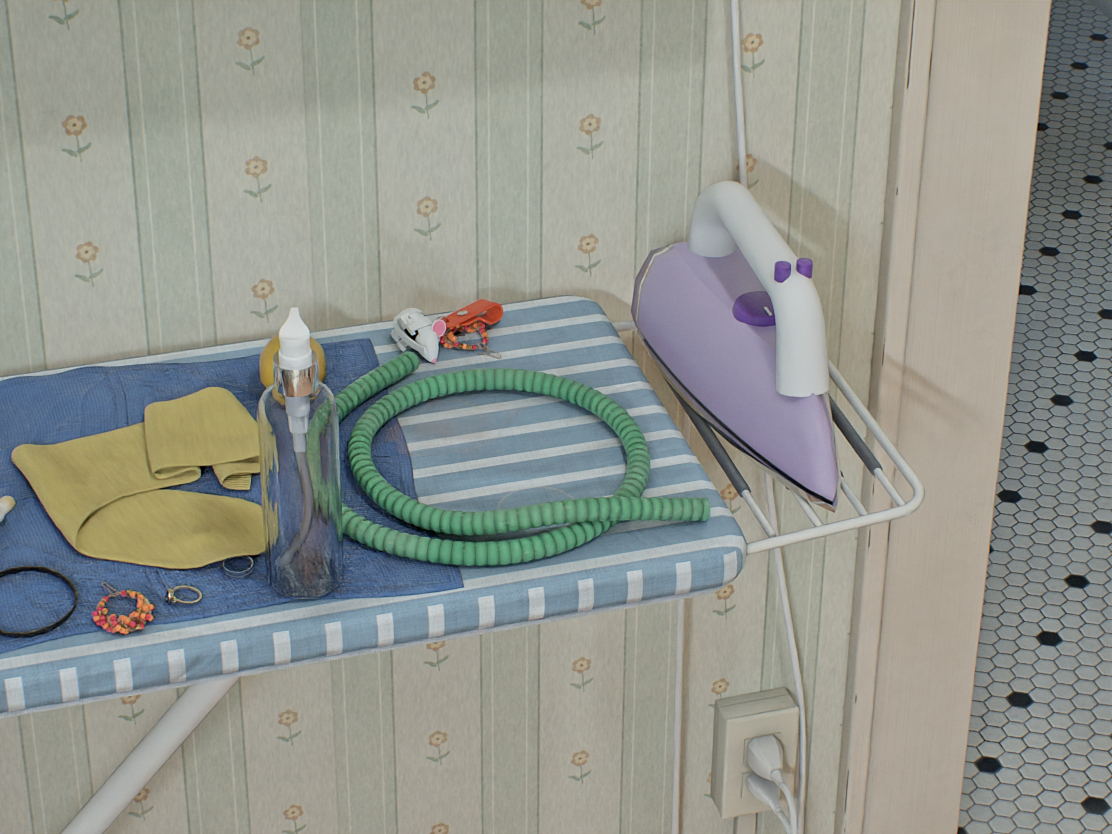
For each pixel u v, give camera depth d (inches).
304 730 90.11
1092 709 120.02
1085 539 131.20
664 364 79.48
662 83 81.30
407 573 69.73
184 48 76.15
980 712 119.78
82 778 88.42
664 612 92.07
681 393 78.27
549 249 83.17
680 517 71.31
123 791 79.17
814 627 94.43
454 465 74.09
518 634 90.68
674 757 93.58
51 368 80.20
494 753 93.10
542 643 91.19
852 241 86.37
